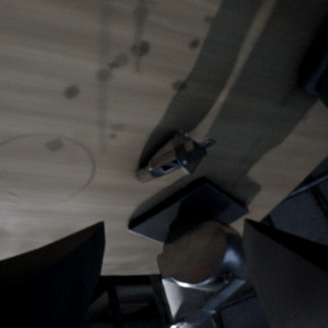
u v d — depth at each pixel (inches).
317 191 36.13
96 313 90.43
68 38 5.83
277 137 8.48
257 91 7.28
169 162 7.57
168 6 5.69
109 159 7.98
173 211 9.48
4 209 8.67
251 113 7.71
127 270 12.26
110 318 95.66
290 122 8.17
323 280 2.77
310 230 34.55
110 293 78.14
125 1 5.53
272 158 9.06
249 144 8.46
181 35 6.09
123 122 7.28
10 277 3.17
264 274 4.12
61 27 5.67
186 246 9.17
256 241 4.41
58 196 8.62
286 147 8.84
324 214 34.76
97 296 83.78
